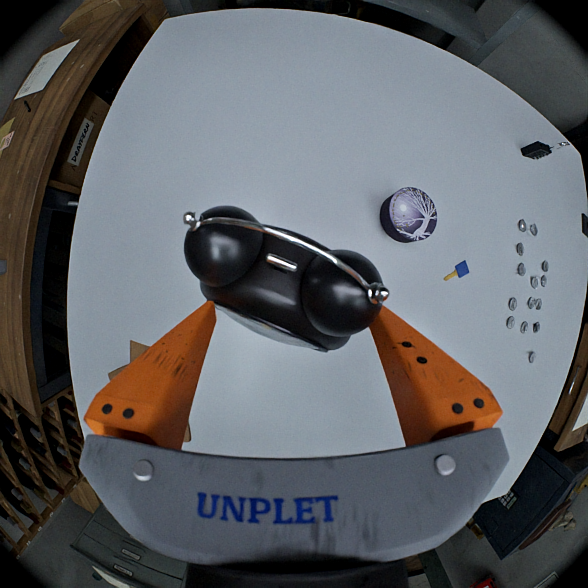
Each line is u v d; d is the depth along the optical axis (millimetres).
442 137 356
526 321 404
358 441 424
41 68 255
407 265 385
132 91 329
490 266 388
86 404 410
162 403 77
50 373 552
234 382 404
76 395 407
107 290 381
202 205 368
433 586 833
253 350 398
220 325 392
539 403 436
